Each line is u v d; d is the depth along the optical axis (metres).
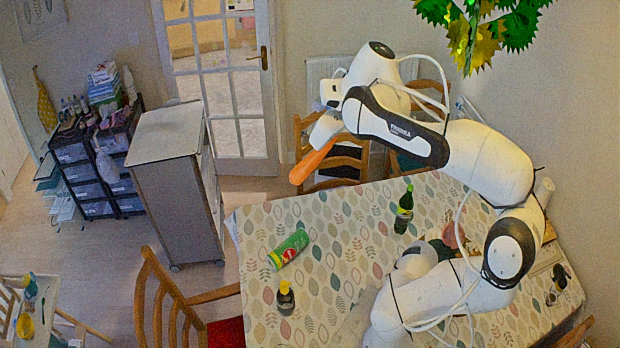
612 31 0.740
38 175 1.841
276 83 2.308
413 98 0.718
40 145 2.109
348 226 1.327
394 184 1.484
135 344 1.639
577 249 1.099
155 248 2.153
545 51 1.213
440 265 0.646
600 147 0.931
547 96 1.260
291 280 1.158
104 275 1.951
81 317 1.689
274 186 2.590
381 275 1.168
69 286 1.837
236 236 1.387
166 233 1.784
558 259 1.135
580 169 1.075
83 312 1.719
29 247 2.012
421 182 1.492
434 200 1.417
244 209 1.383
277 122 2.530
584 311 1.007
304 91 2.406
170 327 1.020
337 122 0.809
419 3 0.649
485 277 0.530
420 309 0.640
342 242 1.273
